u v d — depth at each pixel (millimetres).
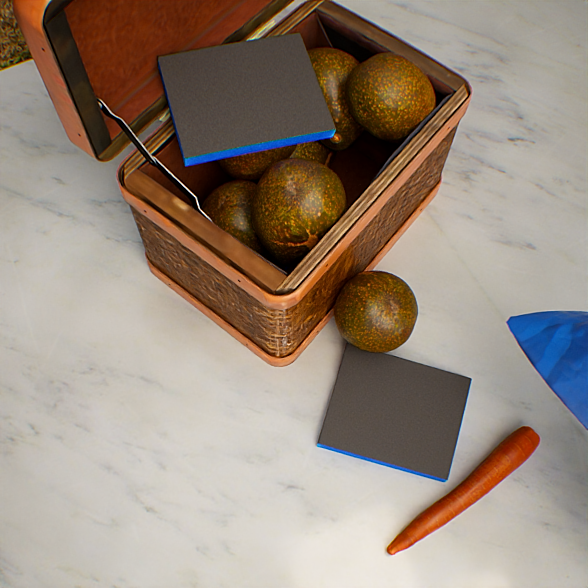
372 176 734
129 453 657
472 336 689
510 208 733
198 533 634
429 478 648
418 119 574
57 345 689
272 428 663
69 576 622
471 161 751
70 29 423
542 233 724
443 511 618
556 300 701
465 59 797
